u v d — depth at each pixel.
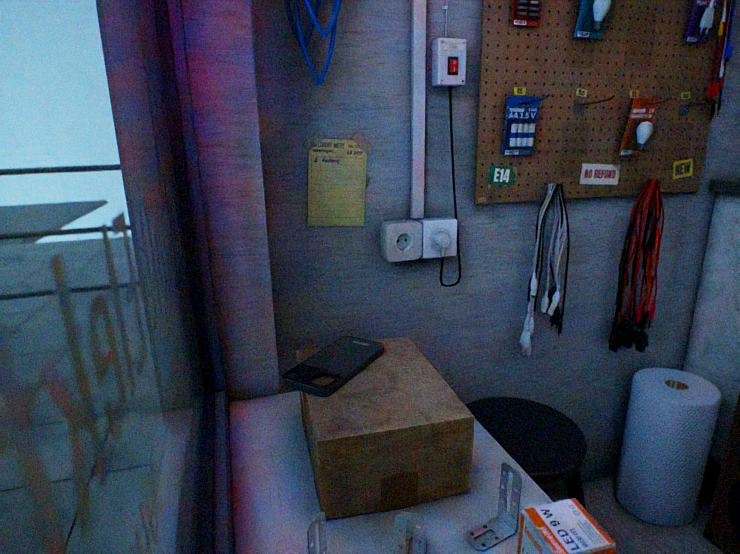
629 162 1.176
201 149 0.716
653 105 1.110
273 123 0.924
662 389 1.267
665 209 1.281
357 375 0.677
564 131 1.097
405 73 0.973
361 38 0.929
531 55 1.021
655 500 1.295
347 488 0.559
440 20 0.964
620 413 1.452
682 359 1.470
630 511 1.355
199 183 0.683
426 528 0.556
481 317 1.196
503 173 1.079
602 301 1.303
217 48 0.685
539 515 0.425
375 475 0.563
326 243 1.023
